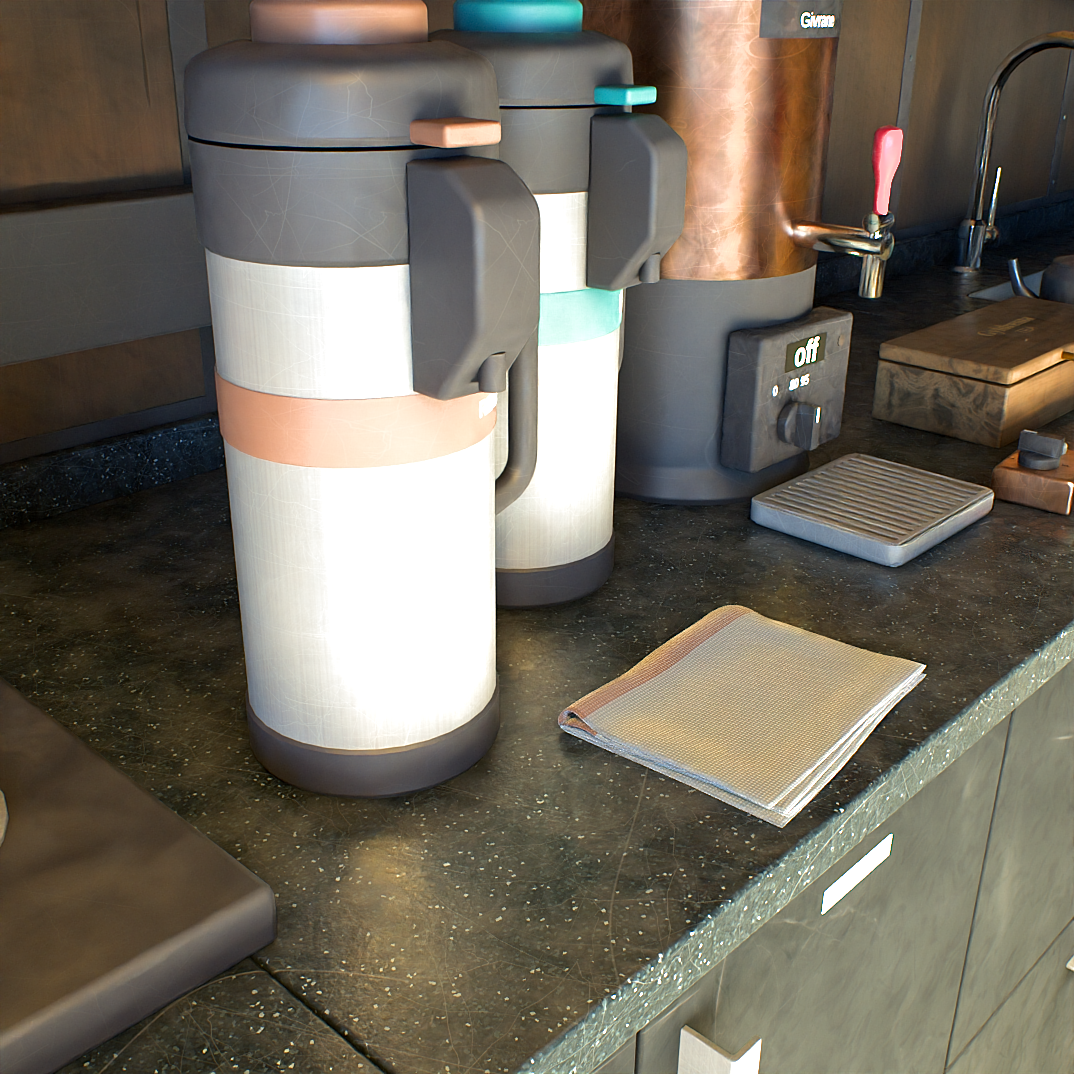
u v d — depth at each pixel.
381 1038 0.517
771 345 0.993
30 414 1.003
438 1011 0.531
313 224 0.545
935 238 2.012
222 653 0.817
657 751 0.701
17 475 0.994
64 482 1.026
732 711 0.745
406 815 0.658
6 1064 0.476
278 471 0.602
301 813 0.658
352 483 0.597
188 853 0.576
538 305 0.554
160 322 1.012
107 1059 0.505
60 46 0.937
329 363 0.573
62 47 0.938
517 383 0.721
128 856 0.574
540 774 0.693
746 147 0.955
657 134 0.746
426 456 0.603
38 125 0.942
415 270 0.556
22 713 0.687
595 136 0.758
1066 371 1.273
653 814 0.660
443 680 0.659
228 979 0.547
